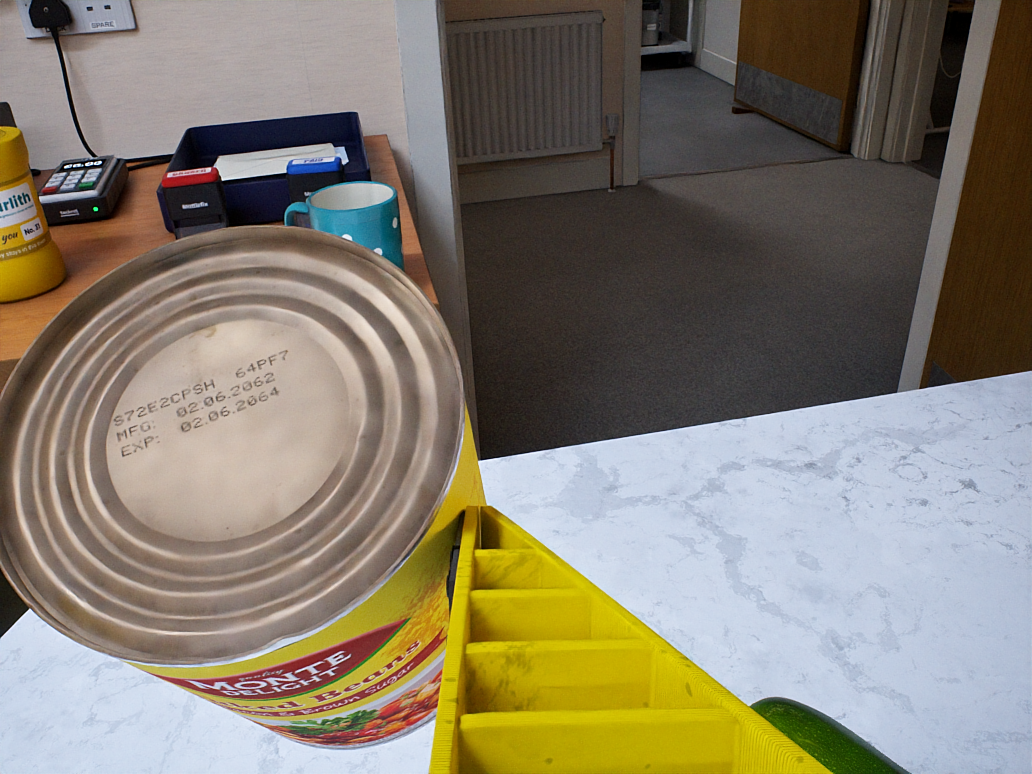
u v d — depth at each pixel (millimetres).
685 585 584
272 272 152
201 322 147
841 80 3629
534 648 94
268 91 1280
